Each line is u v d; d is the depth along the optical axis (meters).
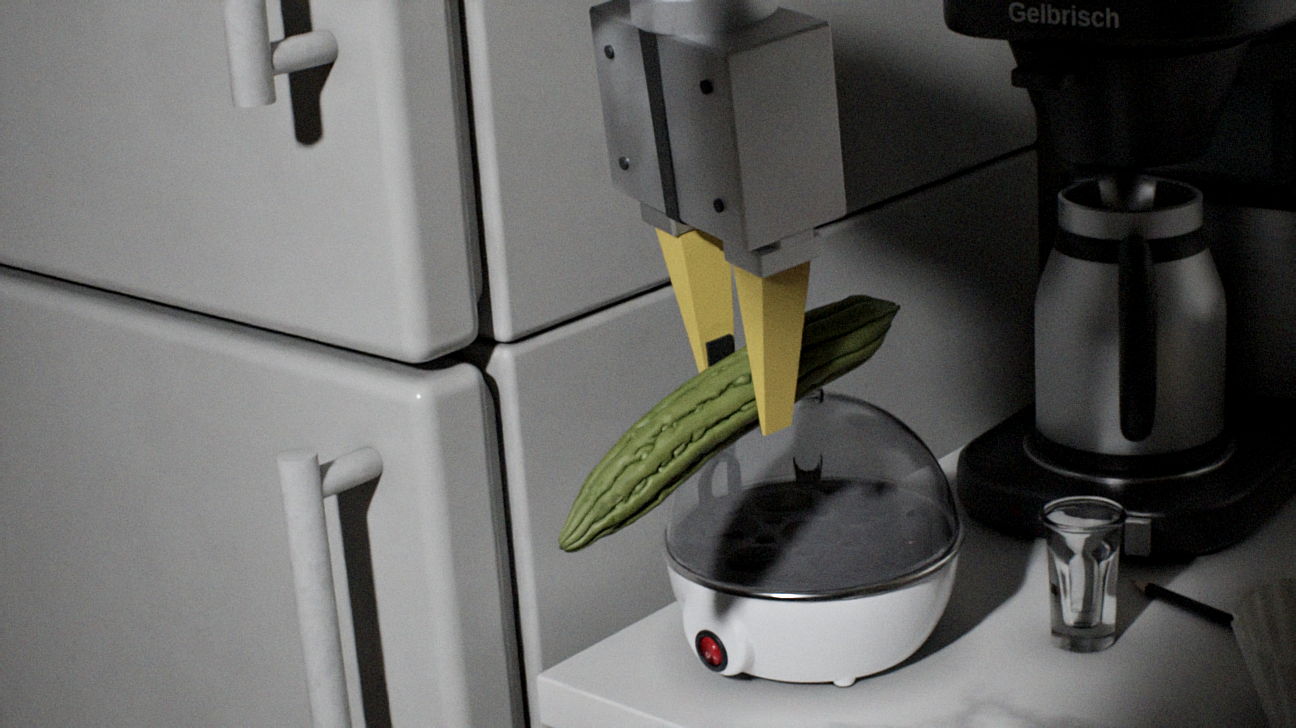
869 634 1.092
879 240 1.397
